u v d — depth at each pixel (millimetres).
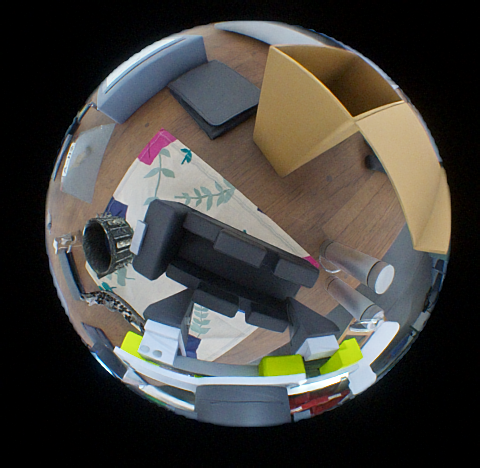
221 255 165
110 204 168
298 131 87
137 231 107
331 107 51
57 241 100
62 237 115
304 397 831
